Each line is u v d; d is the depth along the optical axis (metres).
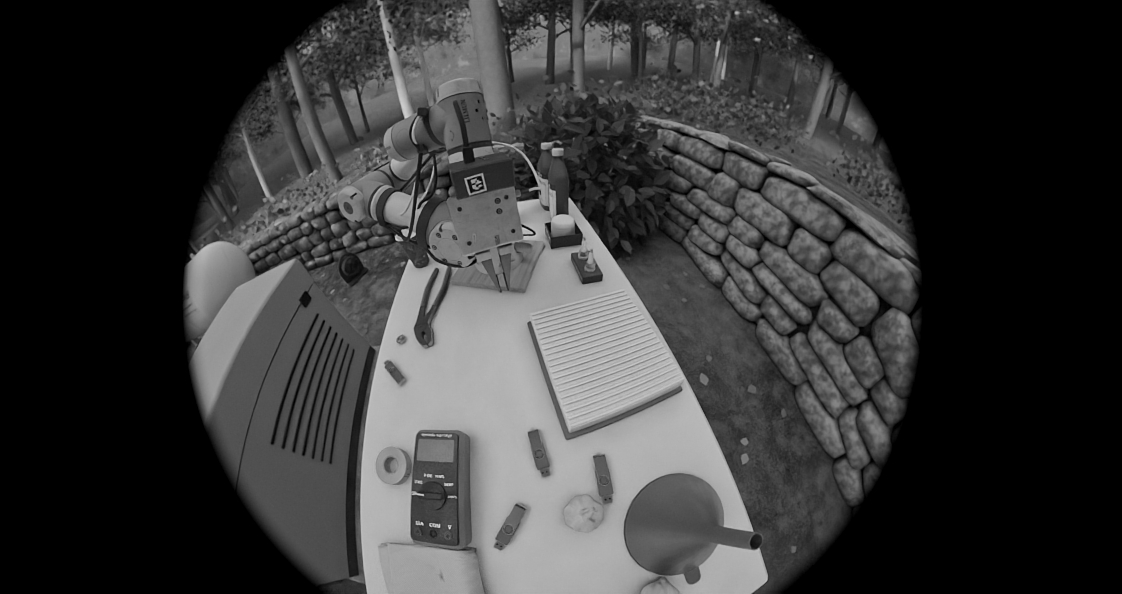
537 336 0.398
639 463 0.281
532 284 0.543
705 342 1.243
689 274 1.665
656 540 0.175
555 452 0.301
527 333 0.449
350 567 0.367
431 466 0.249
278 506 0.265
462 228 0.298
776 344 1.047
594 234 0.686
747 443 0.807
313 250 1.866
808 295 0.807
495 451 0.302
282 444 0.397
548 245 0.651
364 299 1.600
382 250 2.106
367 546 0.172
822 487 0.519
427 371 0.393
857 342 0.538
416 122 0.211
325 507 0.446
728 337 1.252
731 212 1.279
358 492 0.642
